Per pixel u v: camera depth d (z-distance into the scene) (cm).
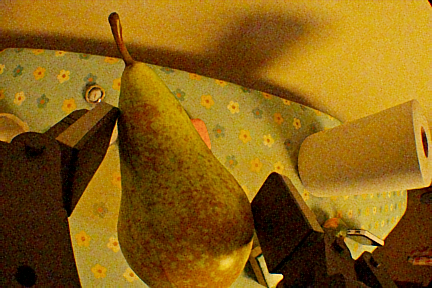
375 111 61.6
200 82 35.8
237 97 37.8
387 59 35.8
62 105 27.2
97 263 24.9
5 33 31.2
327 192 35.8
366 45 34.0
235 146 35.8
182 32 39.2
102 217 26.7
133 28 37.8
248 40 40.2
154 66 33.8
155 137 7.4
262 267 30.1
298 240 6.3
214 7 32.4
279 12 31.7
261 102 39.4
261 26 35.8
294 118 41.7
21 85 24.8
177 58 48.0
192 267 6.5
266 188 9.3
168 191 7.1
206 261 6.6
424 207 102.1
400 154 21.0
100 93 29.1
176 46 43.6
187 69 52.4
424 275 81.1
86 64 29.5
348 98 56.8
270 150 38.1
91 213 26.2
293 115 41.8
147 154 7.3
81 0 28.7
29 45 38.1
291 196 7.6
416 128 19.7
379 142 24.2
